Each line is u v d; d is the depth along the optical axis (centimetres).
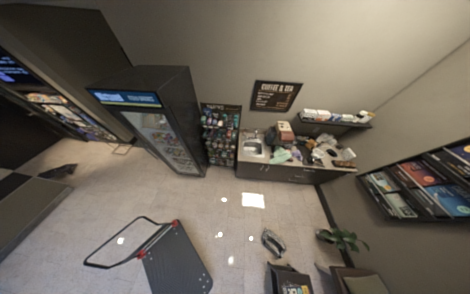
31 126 240.0
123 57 232.9
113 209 180.5
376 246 113.1
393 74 96.5
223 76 117.4
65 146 271.2
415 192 88.7
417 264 86.6
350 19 74.4
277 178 195.2
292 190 206.2
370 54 87.8
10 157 218.2
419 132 93.0
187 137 120.7
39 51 131.3
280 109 141.5
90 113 193.2
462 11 65.2
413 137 96.1
